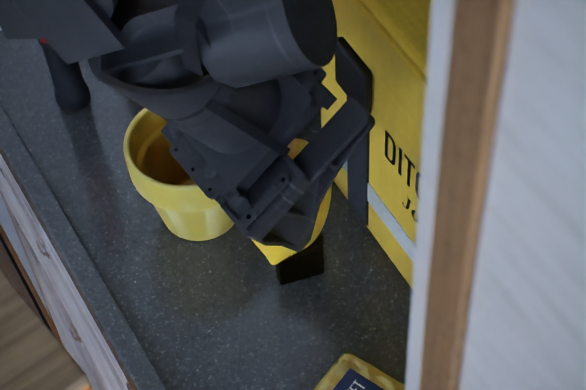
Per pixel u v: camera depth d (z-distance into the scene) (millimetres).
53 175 1009
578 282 191
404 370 876
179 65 578
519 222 201
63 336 1690
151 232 967
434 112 212
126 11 557
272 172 666
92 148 1027
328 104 653
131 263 948
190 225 929
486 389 250
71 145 1030
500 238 211
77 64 1024
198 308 918
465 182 206
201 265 944
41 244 1241
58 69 1014
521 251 205
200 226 931
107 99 1063
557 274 197
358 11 758
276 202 658
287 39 541
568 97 169
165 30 567
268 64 555
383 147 842
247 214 663
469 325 243
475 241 218
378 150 854
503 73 182
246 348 894
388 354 885
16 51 1106
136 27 553
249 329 904
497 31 174
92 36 545
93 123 1046
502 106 188
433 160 222
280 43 543
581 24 158
